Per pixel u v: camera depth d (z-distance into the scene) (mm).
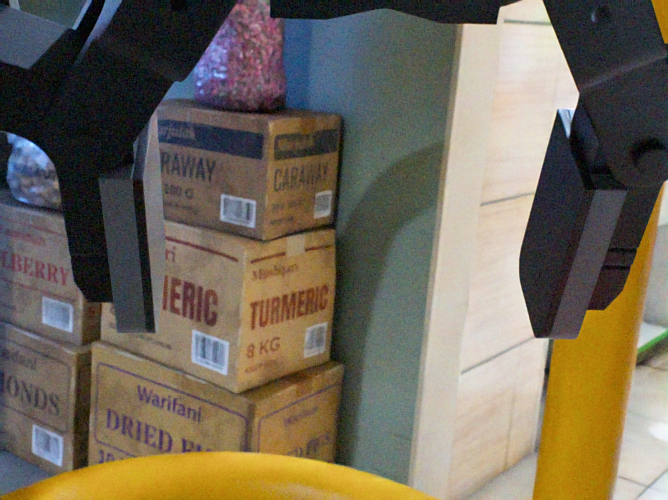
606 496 1036
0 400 2095
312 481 1209
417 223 1771
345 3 137
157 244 178
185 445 1797
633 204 167
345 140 1835
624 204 167
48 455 2023
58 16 2231
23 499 1100
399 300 1816
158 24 130
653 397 2734
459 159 1749
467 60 1700
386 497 1179
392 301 1825
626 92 146
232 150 1676
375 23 1764
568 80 2055
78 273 173
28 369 2024
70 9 2206
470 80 1723
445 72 1698
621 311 982
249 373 1715
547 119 2012
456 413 1947
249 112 1740
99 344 1891
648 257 981
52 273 1973
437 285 1775
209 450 1766
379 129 1789
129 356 1847
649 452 2375
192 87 2034
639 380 2856
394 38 1746
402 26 1733
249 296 1673
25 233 1996
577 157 165
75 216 164
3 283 2054
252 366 1717
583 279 173
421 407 1819
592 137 162
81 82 141
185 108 1715
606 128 150
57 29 155
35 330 2025
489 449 2111
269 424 1736
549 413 1038
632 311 987
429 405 1846
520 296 2085
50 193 1973
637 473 2258
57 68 149
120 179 154
